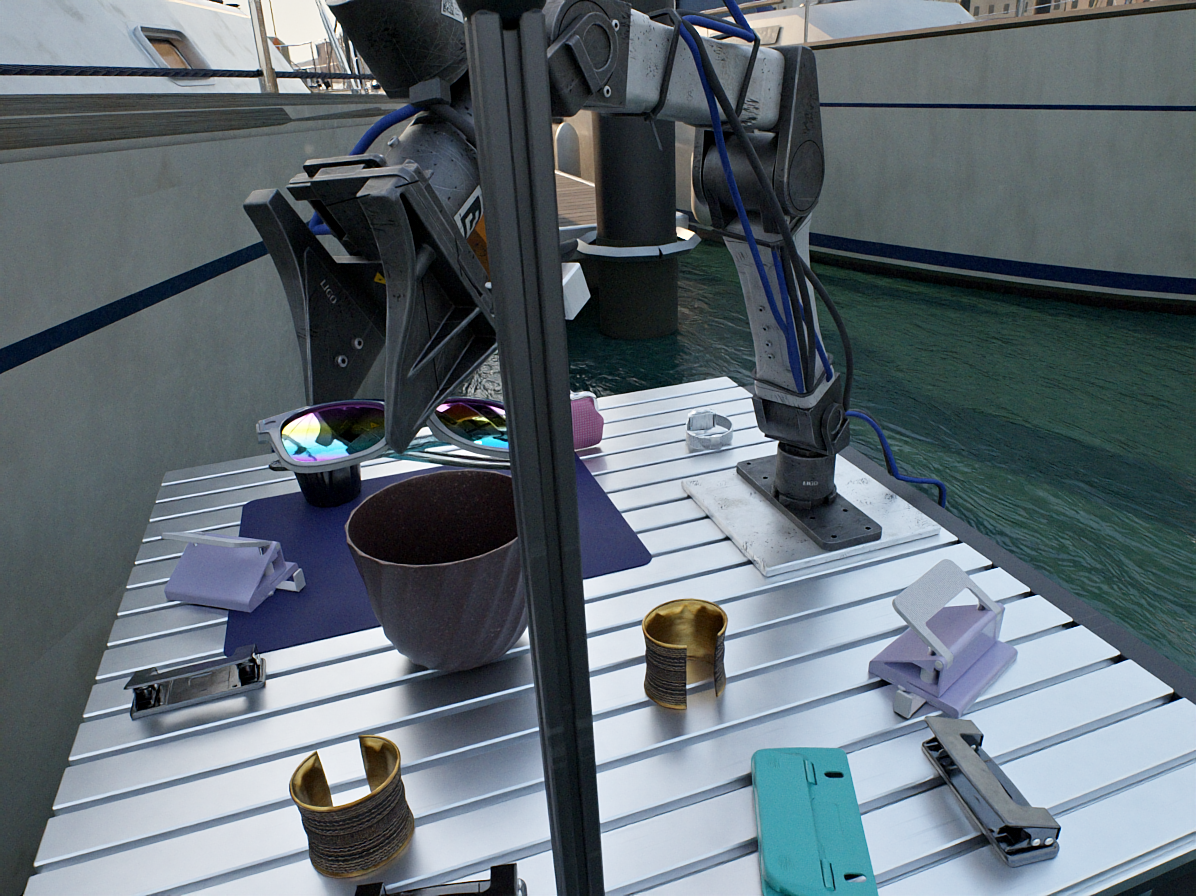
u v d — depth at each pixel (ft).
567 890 1.231
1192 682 2.081
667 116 1.819
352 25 1.254
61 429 3.721
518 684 2.190
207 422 5.039
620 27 1.541
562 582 1.016
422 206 1.164
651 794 1.838
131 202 3.809
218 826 1.806
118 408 4.117
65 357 3.623
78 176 3.420
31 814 4.448
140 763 1.986
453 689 2.184
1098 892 1.613
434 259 1.237
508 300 0.840
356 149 1.396
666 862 1.678
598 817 1.191
